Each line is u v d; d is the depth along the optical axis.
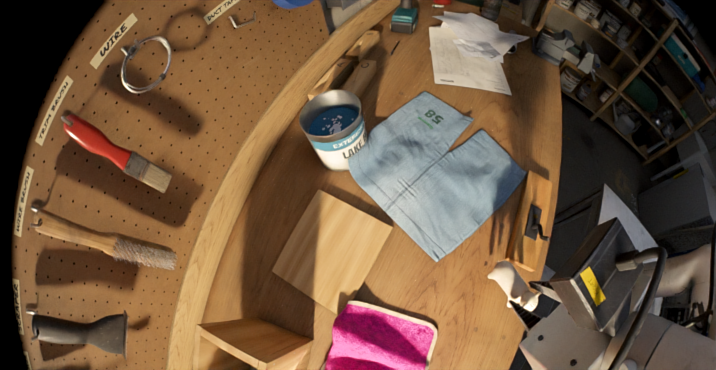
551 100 0.480
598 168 1.395
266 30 0.252
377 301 0.414
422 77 0.493
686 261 0.217
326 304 0.404
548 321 0.202
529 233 0.400
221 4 0.138
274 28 0.264
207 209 0.360
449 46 0.513
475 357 0.392
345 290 0.406
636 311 0.119
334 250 0.418
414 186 0.435
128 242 0.172
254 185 0.459
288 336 0.372
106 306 0.157
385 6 0.515
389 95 0.484
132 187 0.176
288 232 0.439
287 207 0.447
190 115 0.226
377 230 0.421
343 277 0.410
